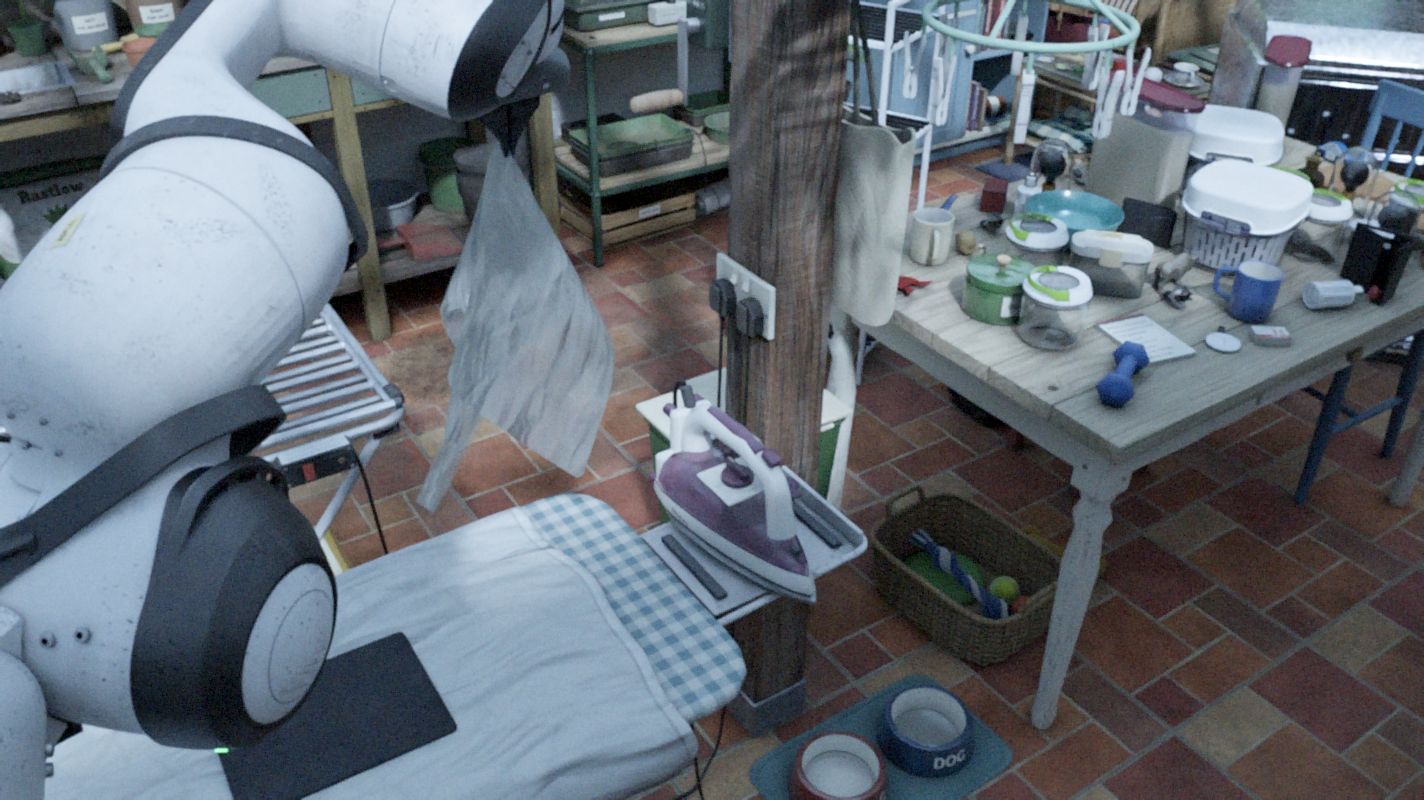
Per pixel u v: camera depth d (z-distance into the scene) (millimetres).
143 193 472
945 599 2351
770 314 1701
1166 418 1819
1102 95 1155
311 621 469
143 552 438
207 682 431
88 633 430
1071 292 1926
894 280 1708
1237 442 3091
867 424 3152
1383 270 2185
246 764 1037
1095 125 1173
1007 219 2468
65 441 443
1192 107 2286
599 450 3040
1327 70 3049
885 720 2187
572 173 3938
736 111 1632
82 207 471
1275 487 2919
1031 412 2002
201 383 464
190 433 451
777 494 1223
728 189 4353
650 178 3904
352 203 557
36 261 449
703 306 3720
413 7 658
